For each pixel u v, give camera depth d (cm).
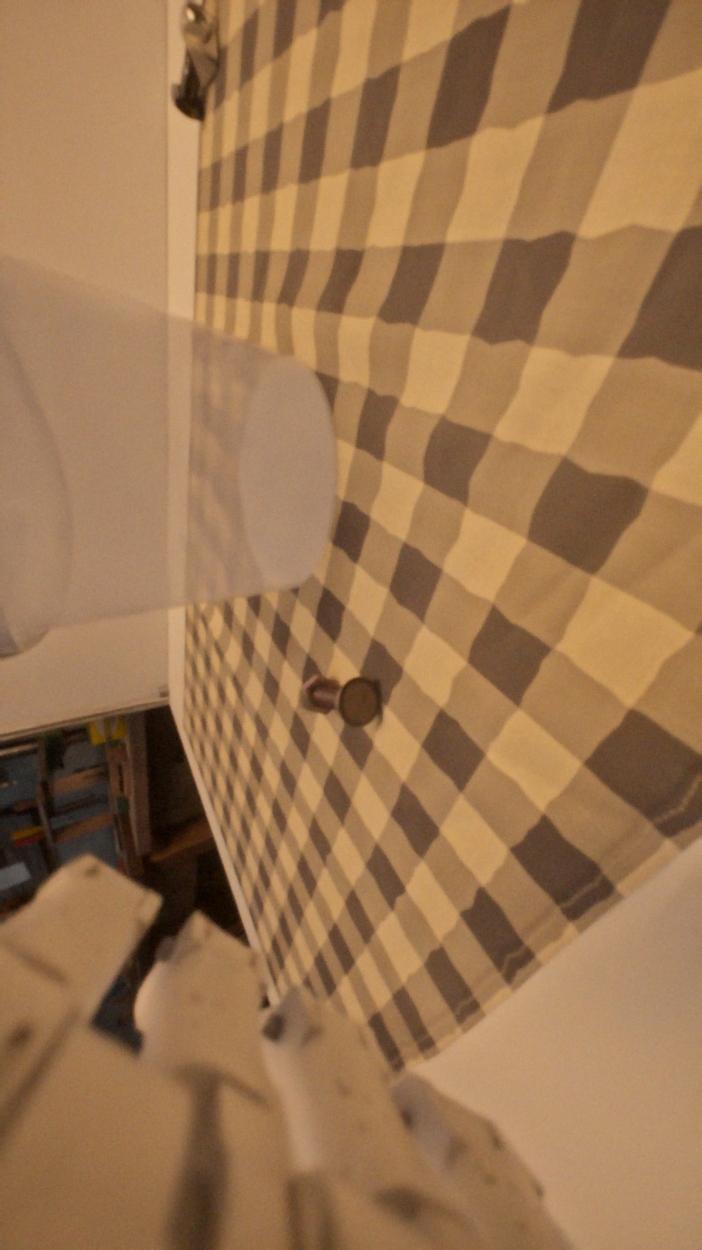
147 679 78.1
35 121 37.1
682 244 10.2
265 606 35.0
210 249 35.5
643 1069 13.5
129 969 181.6
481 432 15.3
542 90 12.4
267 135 25.6
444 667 18.6
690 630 11.0
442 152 15.5
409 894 22.9
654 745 12.0
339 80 19.6
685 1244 13.1
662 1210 13.5
